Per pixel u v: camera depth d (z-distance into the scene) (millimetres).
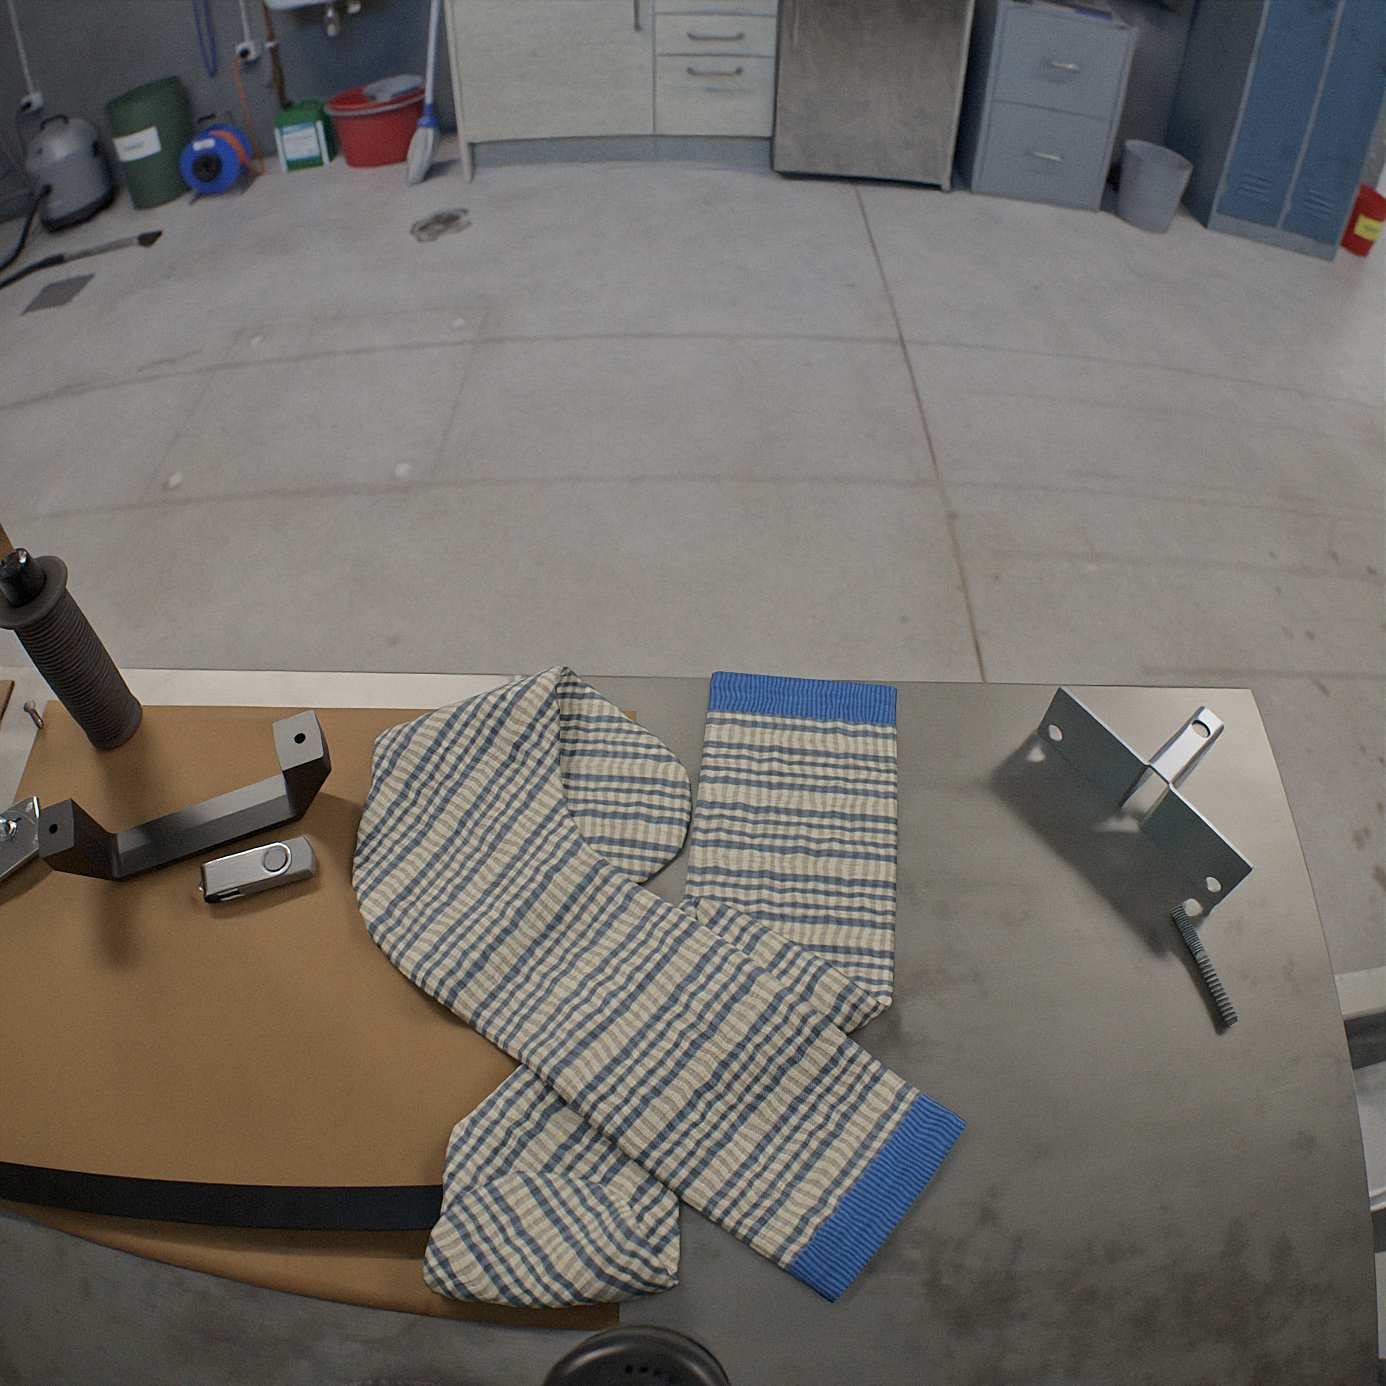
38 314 2442
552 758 423
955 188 2756
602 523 1748
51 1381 241
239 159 2797
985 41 2356
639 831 411
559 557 1695
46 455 1951
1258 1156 315
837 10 2219
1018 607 1633
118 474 1883
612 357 2079
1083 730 419
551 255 2396
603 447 1881
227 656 1559
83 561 1714
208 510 1793
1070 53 2270
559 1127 328
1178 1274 288
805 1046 342
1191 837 386
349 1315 284
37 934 371
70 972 362
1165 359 2171
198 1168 314
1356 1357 247
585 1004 351
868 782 428
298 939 380
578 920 384
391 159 2880
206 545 1730
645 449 1877
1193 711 457
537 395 1992
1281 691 1524
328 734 446
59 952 367
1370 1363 243
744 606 1627
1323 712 1495
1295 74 2184
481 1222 298
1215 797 425
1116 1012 362
